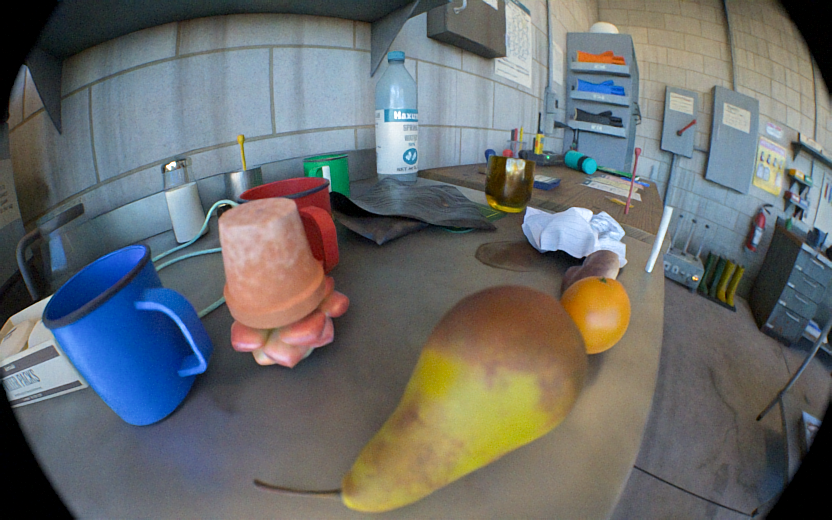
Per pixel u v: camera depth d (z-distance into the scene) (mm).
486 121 907
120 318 62
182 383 95
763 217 882
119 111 209
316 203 197
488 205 432
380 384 130
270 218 105
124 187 267
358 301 197
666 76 1354
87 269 72
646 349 132
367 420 109
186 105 310
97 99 159
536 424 68
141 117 250
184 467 61
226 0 226
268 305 111
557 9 1009
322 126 529
